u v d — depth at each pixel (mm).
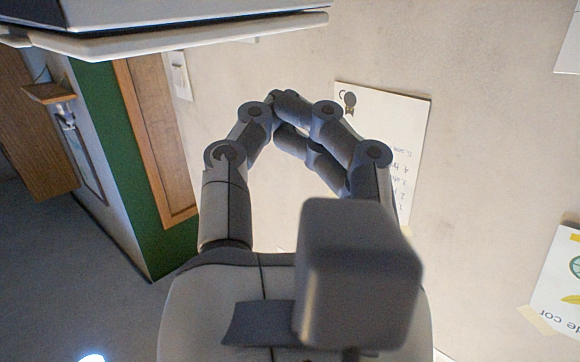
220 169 148
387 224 58
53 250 2405
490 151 379
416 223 491
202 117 815
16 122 2212
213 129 801
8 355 1711
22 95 2189
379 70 435
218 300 100
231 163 151
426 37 378
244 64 623
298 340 87
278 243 799
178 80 796
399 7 386
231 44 626
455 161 412
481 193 405
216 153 153
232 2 278
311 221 57
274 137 191
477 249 439
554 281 385
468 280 467
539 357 439
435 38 372
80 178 2486
